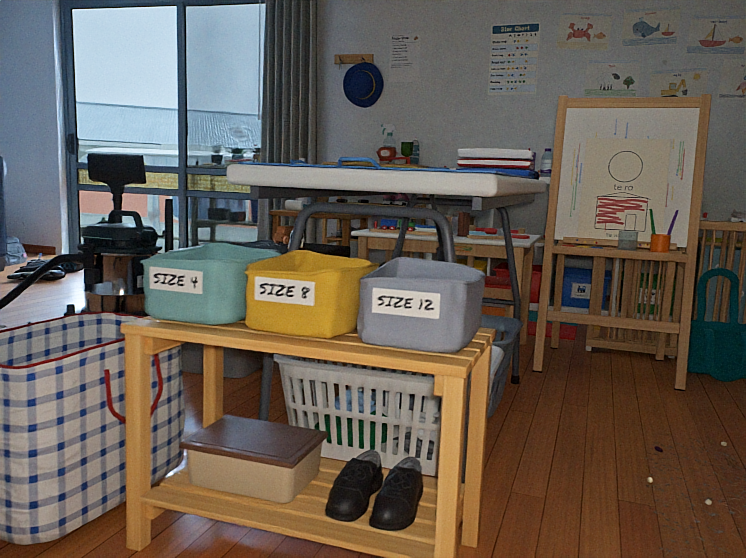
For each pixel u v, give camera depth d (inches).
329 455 68.12
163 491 50.67
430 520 47.88
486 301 95.38
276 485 49.09
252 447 50.50
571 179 103.14
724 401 92.66
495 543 53.58
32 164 213.40
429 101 170.70
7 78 212.01
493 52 164.12
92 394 51.21
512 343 86.40
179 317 47.57
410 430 68.90
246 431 53.57
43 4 204.13
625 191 100.54
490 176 51.05
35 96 209.56
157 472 59.15
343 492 47.64
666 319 110.43
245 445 50.83
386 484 48.24
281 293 44.45
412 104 172.19
